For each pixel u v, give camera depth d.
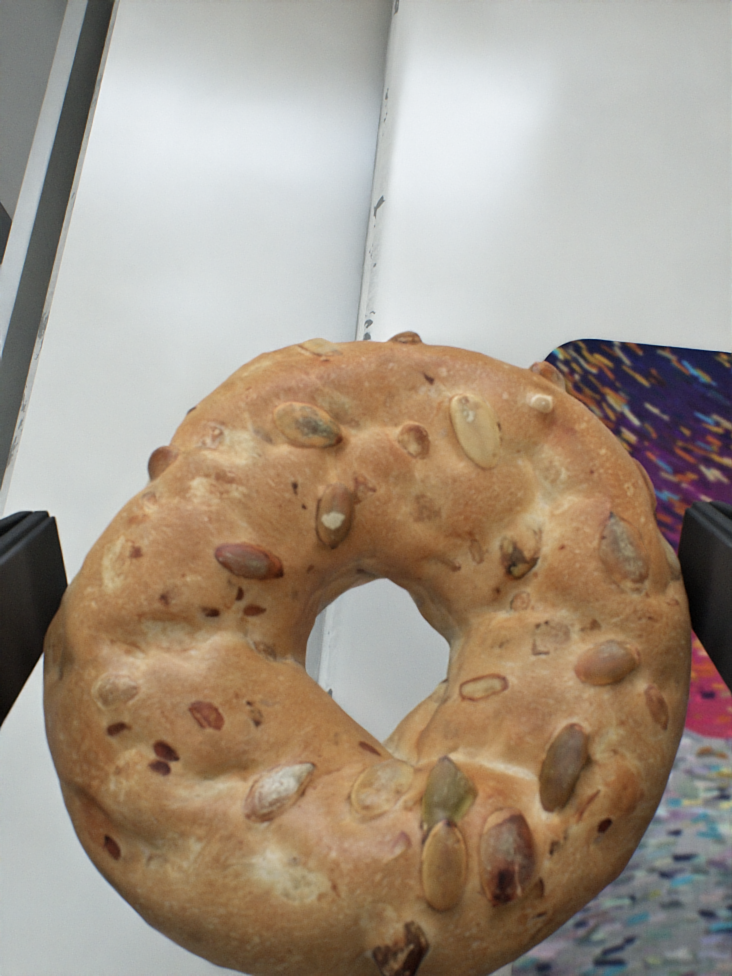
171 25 0.257
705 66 0.229
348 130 0.248
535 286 0.208
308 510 0.102
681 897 0.167
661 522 0.190
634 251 0.211
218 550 0.098
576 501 0.104
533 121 0.222
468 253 0.210
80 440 0.217
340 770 0.097
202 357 0.225
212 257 0.234
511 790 0.093
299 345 0.113
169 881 0.089
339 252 0.236
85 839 0.095
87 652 0.095
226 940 0.088
